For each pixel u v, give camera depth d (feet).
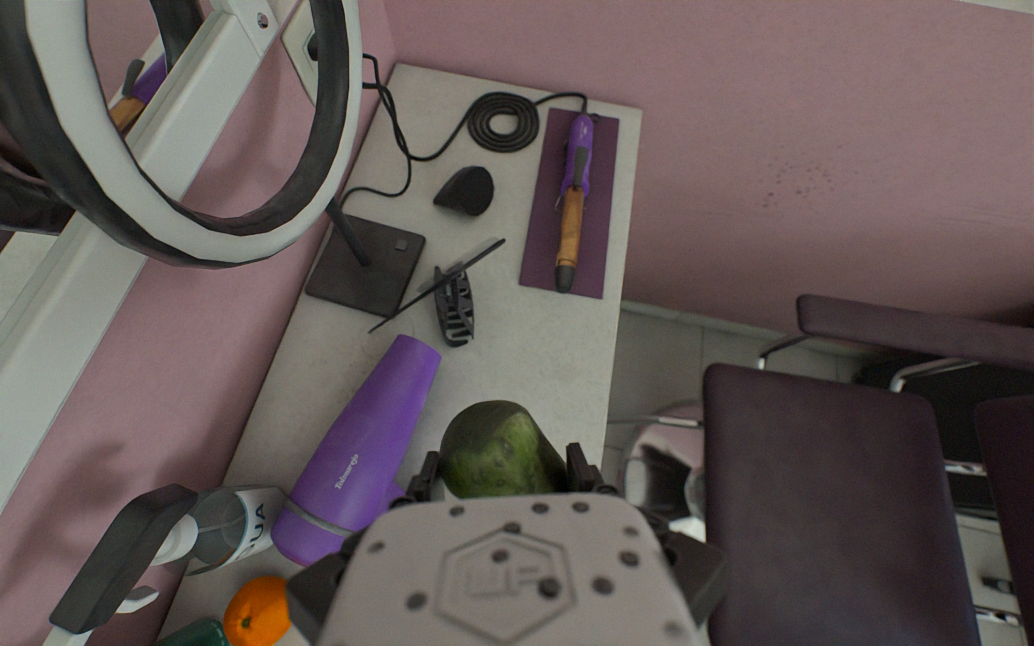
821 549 2.311
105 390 0.988
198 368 1.269
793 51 1.773
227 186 1.235
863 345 4.215
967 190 2.236
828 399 2.645
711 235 3.069
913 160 2.137
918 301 3.293
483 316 1.701
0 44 0.492
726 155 2.359
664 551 0.515
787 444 2.508
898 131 2.008
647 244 3.354
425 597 0.364
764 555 2.309
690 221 2.970
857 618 2.218
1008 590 3.592
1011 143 1.945
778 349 2.647
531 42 1.982
